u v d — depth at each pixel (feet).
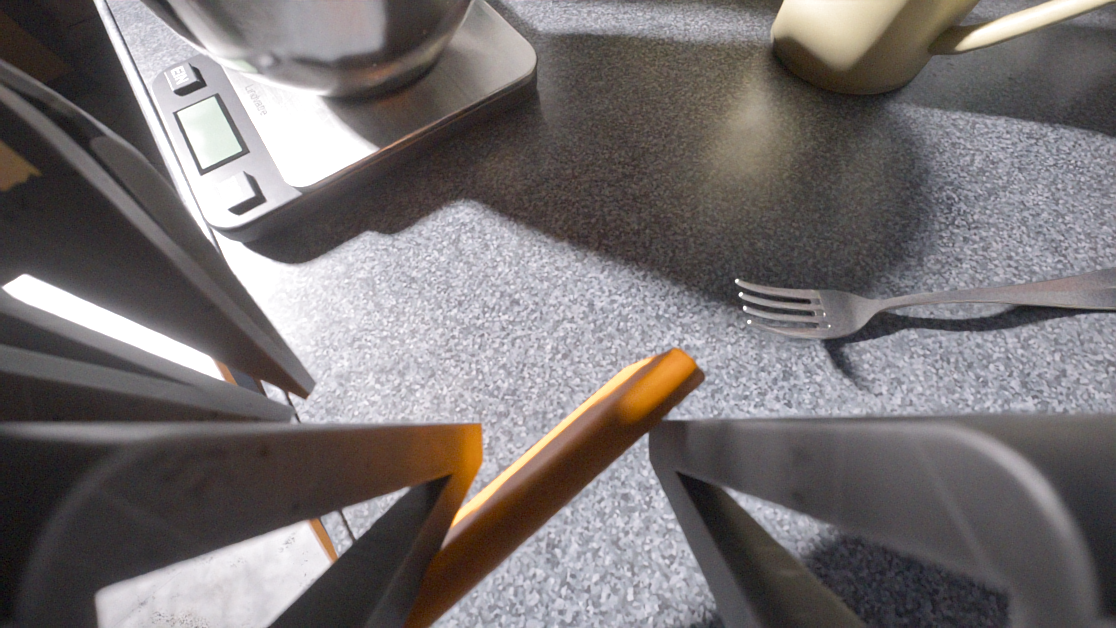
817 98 0.813
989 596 0.479
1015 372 0.583
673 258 0.676
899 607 0.478
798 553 0.503
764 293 0.597
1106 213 0.685
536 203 0.730
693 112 0.808
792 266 0.663
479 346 0.625
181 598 1.022
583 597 0.492
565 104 0.828
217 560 1.053
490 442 0.567
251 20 0.498
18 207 0.175
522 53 0.787
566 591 0.495
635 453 0.555
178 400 0.231
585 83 0.851
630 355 0.611
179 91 0.791
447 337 0.632
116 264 0.199
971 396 0.572
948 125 0.773
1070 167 0.725
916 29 0.688
